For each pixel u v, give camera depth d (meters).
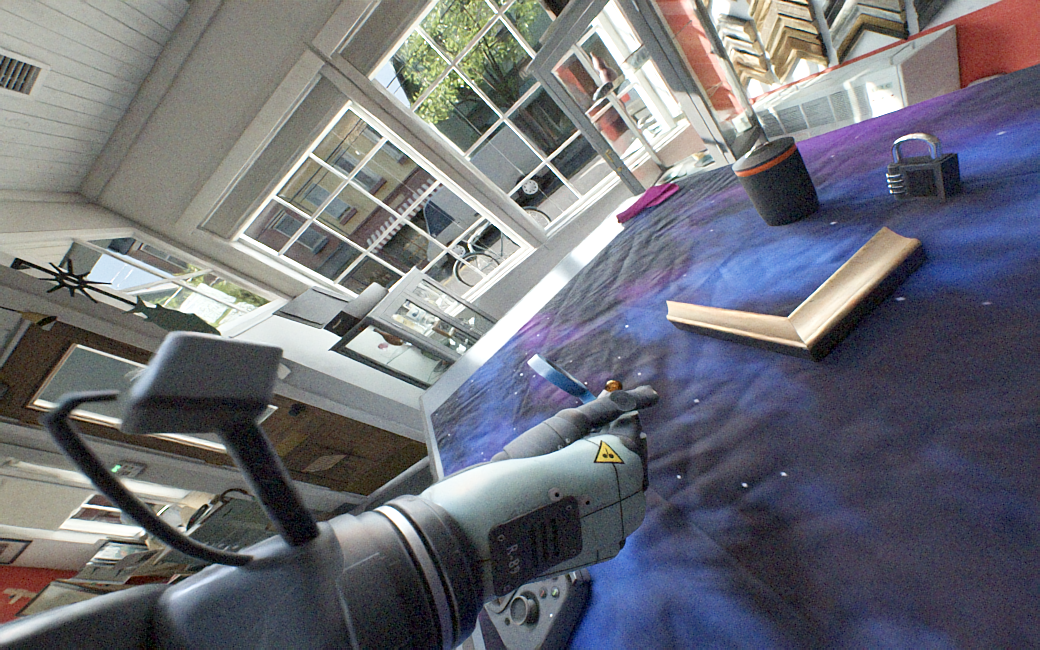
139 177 1.696
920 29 1.062
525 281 2.431
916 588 0.167
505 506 0.115
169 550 2.529
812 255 0.361
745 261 0.426
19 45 1.095
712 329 0.348
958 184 0.298
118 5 1.203
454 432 0.620
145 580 3.906
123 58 1.351
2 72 1.107
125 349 1.432
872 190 0.371
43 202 1.510
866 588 0.177
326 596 0.077
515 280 2.412
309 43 1.498
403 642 0.077
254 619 0.071
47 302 1.250
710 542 0.237
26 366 1.404
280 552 0.081
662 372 0.384
